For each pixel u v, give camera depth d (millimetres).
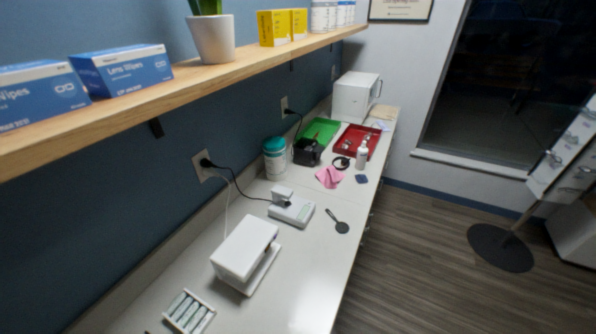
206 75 472
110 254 569
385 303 1449
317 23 1056
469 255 1703
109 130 316
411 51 1648
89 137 297
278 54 654
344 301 1468
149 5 506
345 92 1457
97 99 366
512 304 1413
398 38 1641
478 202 2035
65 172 447
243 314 613
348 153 1216
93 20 426
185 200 754
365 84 1417
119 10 459
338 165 1169
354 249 769
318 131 1475
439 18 1471
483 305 1416
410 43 1623
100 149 493
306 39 919
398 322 1358
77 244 497
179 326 562
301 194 999
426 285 1533
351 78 1537
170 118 628
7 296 412
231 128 873
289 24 820
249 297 649
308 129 1498
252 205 952
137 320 604
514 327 1311
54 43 387
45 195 427
